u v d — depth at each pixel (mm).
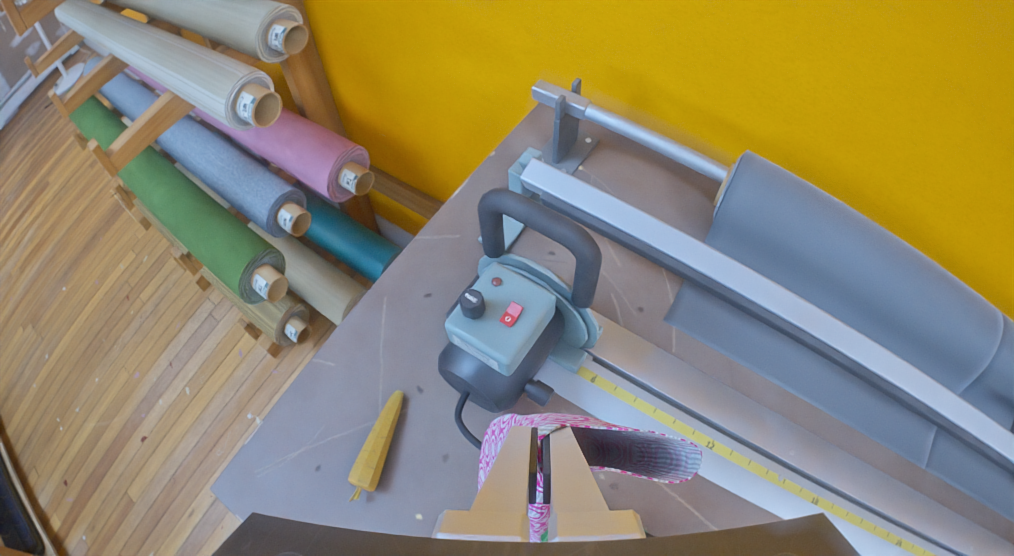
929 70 413
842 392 561
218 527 1263
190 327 1611
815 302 579
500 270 496
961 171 461
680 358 601
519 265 528
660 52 650
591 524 92
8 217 1969
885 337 537
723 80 622
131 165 1112
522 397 586
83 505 1242
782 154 647
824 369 579
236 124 738
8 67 2290
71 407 1434
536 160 602
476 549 78
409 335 629
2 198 2059
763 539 73
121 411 1440
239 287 944
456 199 730
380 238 1432
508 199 444
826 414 550
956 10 340
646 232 555
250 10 792
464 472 543
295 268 1372
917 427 522
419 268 676
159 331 1603
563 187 587
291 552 70
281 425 570
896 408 539
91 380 1496
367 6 913
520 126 799
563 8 685
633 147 772
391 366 609
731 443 535
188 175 1575
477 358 486
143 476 1326
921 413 441
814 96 550
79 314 1642
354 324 638
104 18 924
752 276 518
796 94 566
